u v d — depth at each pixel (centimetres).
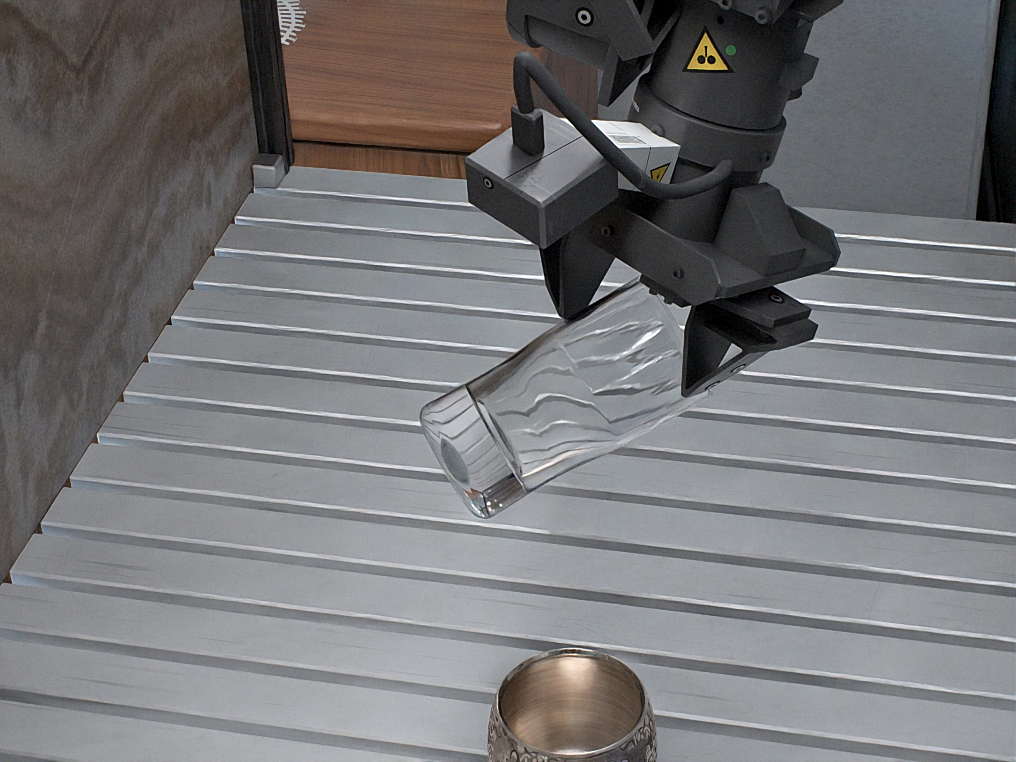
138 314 124.5
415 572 109.1
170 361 126.4
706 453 116.1
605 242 81.4
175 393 122.9
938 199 195.4
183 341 127.4
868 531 109.9
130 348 123.8
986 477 113.3
